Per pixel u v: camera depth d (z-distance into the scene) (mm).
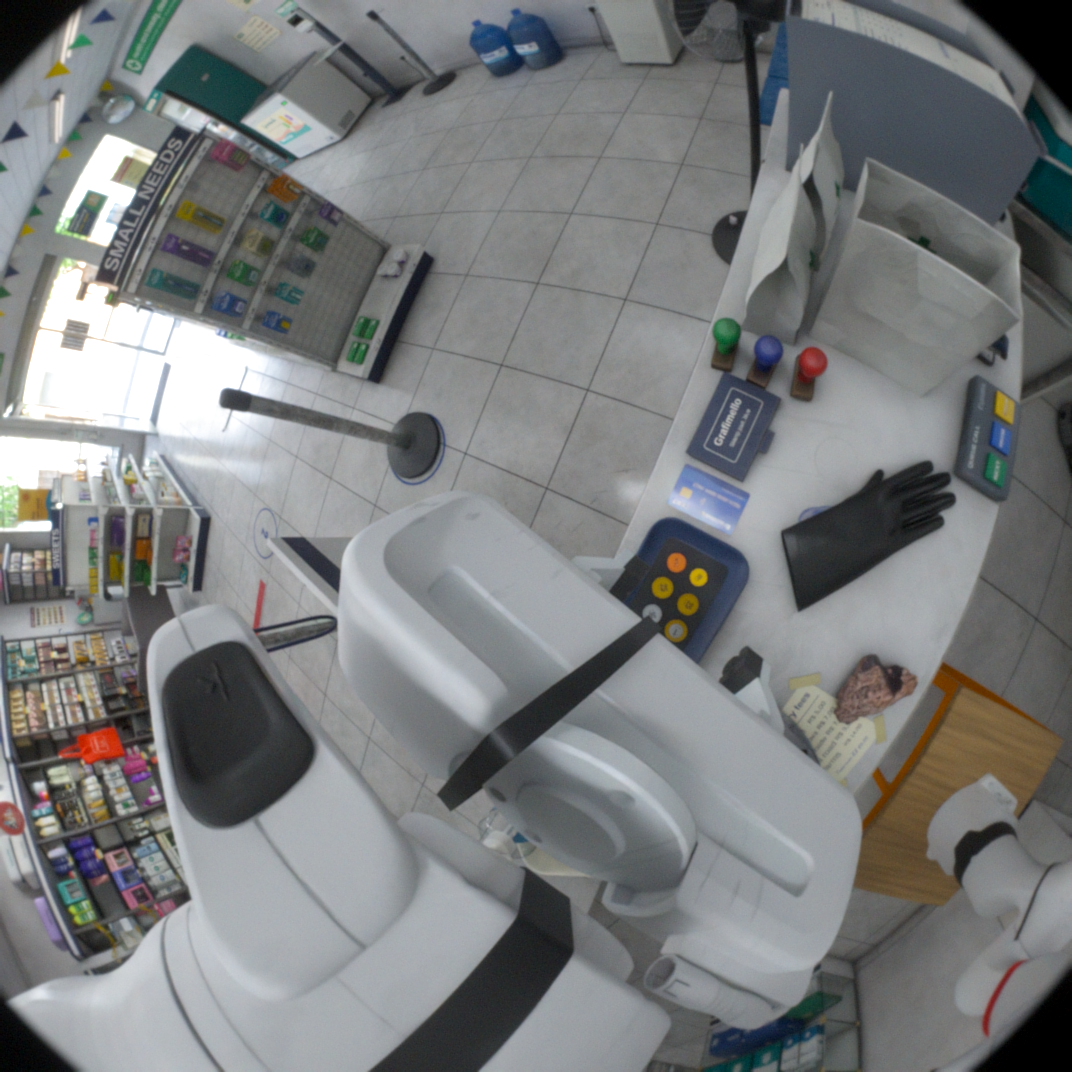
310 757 51
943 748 356
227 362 2773
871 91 136
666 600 455
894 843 372
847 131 217
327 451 2066
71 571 1888
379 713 109
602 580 162
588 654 109
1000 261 127
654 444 1336
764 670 146
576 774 77
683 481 449
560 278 1466
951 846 270
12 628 2126
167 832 1740
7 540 2490
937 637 310
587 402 1435
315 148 2373
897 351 283
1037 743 248
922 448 318
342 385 2020
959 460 284
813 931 56
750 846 78
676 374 1292
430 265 1758
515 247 1552
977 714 331
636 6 745
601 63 1287
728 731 104
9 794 857
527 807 91
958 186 165
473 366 1646
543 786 84
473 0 992
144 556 2443
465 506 137
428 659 80
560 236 1458
